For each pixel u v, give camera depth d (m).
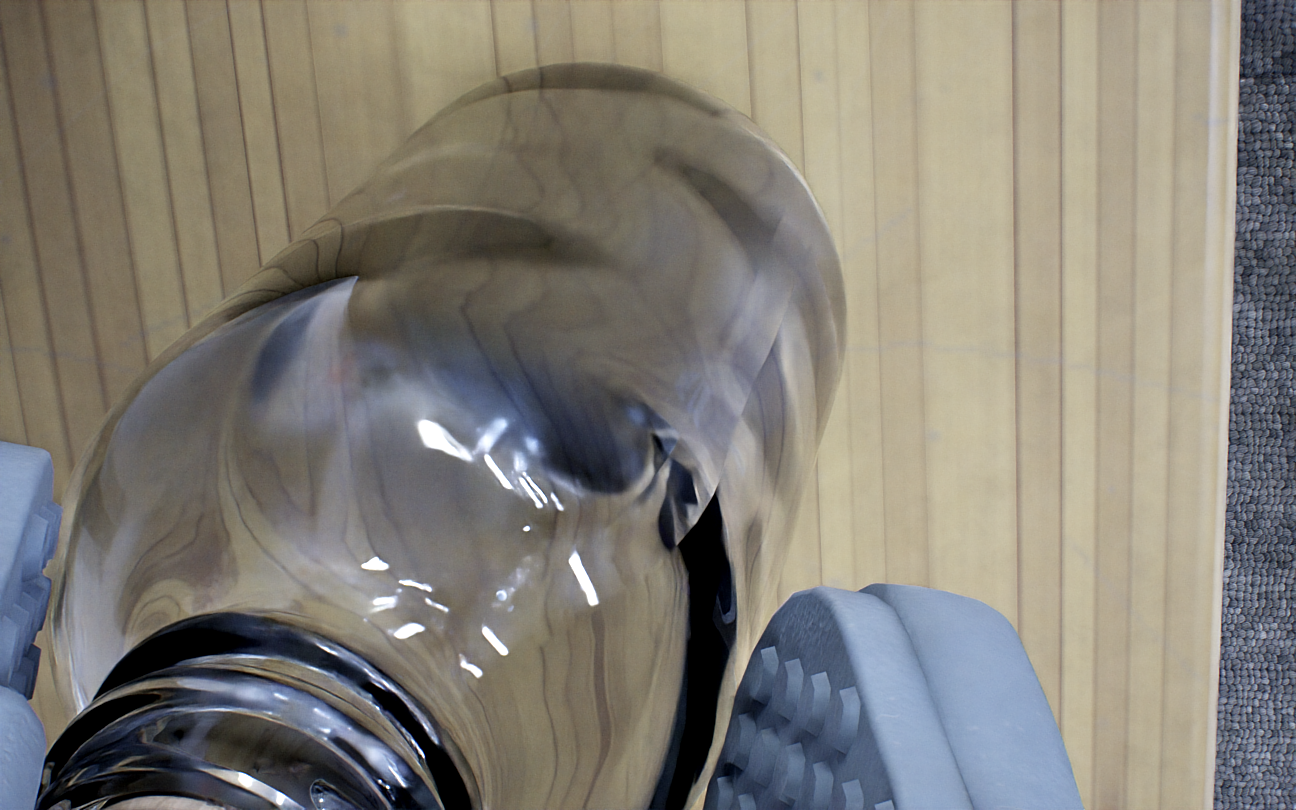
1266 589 0.975
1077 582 0.180
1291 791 1.010
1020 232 0.170
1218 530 0.177
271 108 0.178
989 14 0.164
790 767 0.102
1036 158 0.167
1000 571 0.181
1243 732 1.004
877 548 0.182
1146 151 0.166
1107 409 0.174
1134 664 0.181
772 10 0.167
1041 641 0.182
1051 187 0.168
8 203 0.186
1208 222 0.167
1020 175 0.168
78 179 0.184
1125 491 0.176
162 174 0.182
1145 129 0.165
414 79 0.175
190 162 0.181
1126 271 0.169
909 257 0.172
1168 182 0.166
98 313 0.188
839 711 0.097
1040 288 0.171
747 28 0.168
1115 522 0.177
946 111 0.167
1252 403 0.945
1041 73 0.165
